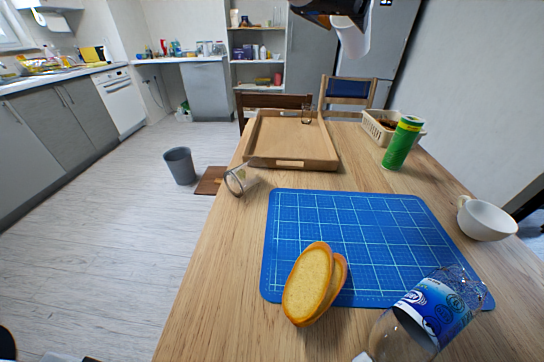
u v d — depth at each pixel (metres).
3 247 1.145
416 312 0.232
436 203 0.492
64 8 1.688
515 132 0.978
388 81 2.100
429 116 1.660
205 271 0.352
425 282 0.263
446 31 1.454
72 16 1.900
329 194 0.517
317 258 0.310
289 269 0.355
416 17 1.819
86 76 1.744
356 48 0.410
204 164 1.939
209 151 2.143
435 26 1.571
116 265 1.085
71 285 0.980
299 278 0.284
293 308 0.250
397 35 1.803
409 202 0.492
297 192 0.523
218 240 0.407
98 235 1.248
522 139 0.944
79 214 1.394
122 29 2.051
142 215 1.401
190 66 2.252
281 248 0.390
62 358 0.213
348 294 0.318
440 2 1.505
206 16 2.346
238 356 0.254
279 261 0.368
